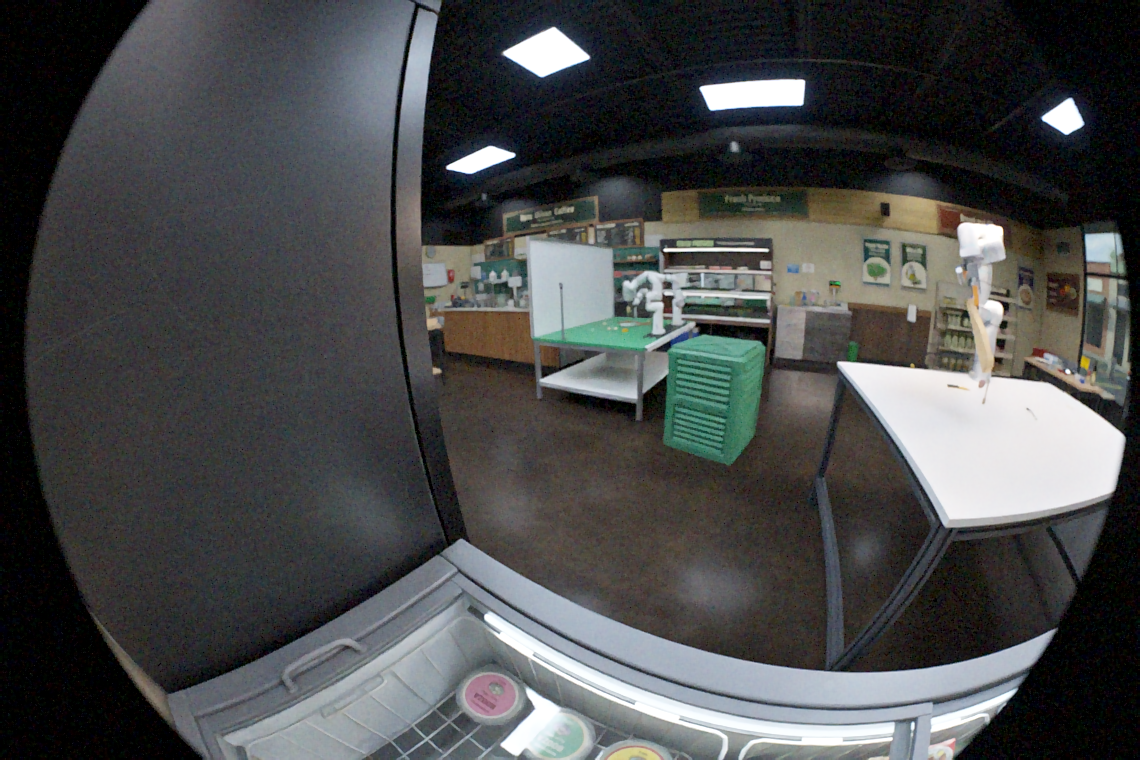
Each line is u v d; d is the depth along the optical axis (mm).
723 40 2418
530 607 360
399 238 390
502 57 2894
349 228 322
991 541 571
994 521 216
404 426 419
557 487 2013
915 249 3279
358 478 355
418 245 417
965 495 318
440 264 7727
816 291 4460
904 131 2074
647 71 3298
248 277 225
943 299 3024
